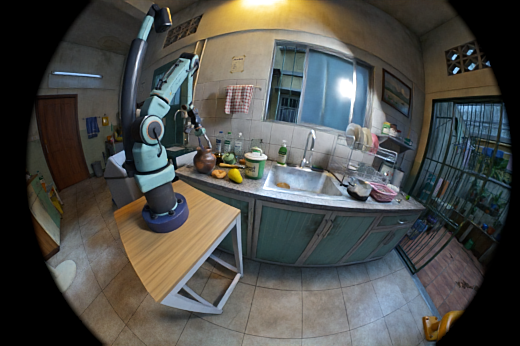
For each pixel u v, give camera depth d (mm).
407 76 471
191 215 315
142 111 156
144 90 978
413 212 438
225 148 980
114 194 541
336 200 535
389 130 676
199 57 797
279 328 282
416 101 543
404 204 481
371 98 740
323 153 984
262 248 707
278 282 652
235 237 425
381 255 649
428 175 688
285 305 457
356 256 658
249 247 719
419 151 691
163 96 182
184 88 318
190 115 445
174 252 178
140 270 90
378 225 514
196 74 874
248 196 535
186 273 149
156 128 180
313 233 592
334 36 565
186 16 513
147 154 174
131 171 159
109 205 619
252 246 739
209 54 782
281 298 514
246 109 892
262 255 746
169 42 694
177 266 149
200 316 267
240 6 502
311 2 401
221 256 811
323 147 965
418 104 544
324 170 933
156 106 175
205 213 343
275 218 584
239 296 498
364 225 532
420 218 967
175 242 205
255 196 528
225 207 396
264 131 998
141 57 105
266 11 531
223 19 589
